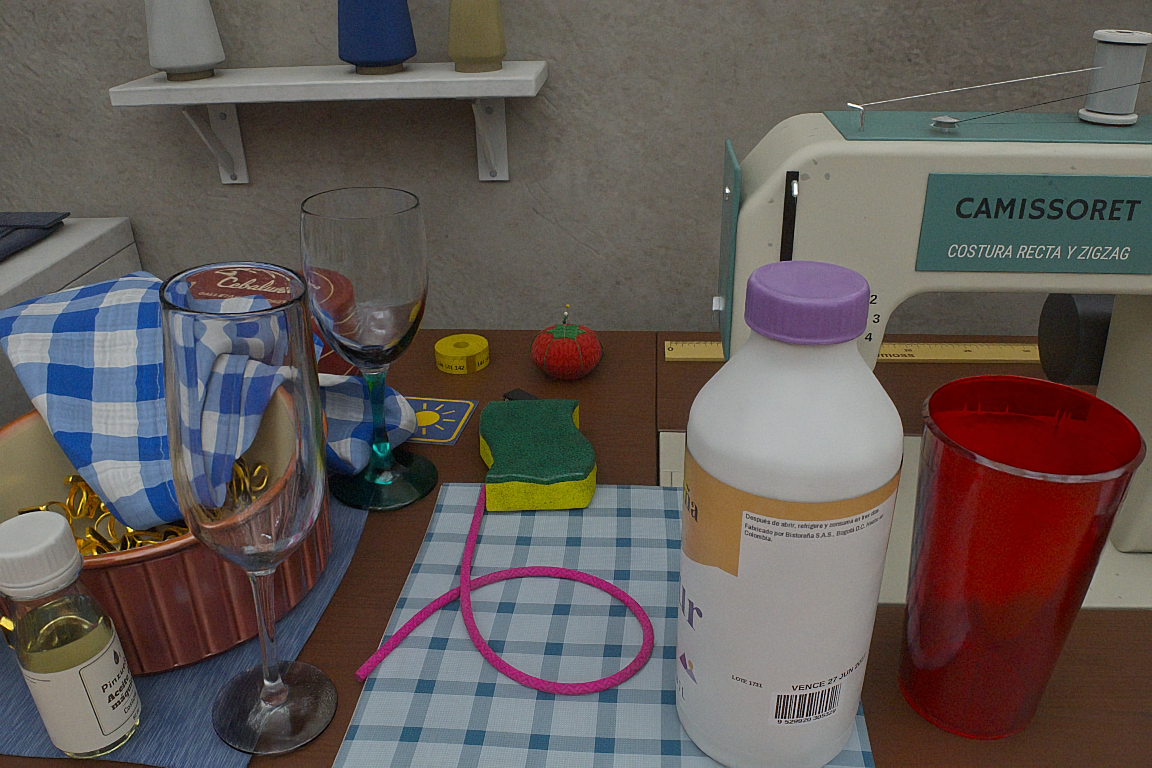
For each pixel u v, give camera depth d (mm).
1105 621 466
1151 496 496
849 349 318
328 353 695
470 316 861
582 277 834
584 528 552
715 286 828
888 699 426
